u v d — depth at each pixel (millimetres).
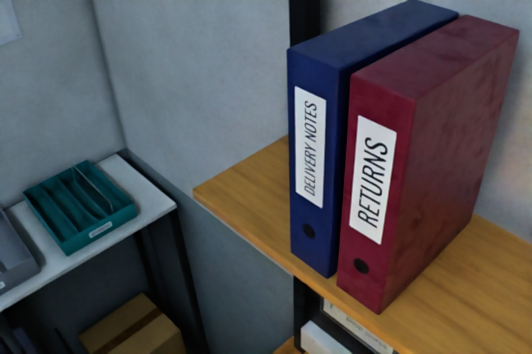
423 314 607
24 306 1875
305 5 773
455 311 607
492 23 558
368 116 469
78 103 1680
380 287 578
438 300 623
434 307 614
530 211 695
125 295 2263
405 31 542
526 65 603
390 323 600
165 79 1393
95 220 1493
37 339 1992
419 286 643
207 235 1681
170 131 1526
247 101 1132
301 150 574
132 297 2303
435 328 589
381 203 510
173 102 1420
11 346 1907
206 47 1158
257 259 1471
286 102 1026
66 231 1535
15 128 1552
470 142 571
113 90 1742
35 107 1571
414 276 643
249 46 1032
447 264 670
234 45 1071
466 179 622
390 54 494
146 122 1640
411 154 460
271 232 742
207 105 1279
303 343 1327
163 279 2378
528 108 628
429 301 623
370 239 552
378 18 576
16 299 1332
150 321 2123
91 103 1717
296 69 517
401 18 575
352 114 484
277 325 1588
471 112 531
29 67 1498
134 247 2172
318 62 487
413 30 544
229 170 869
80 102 1684
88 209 1616
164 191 1803
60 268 1413
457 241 704
